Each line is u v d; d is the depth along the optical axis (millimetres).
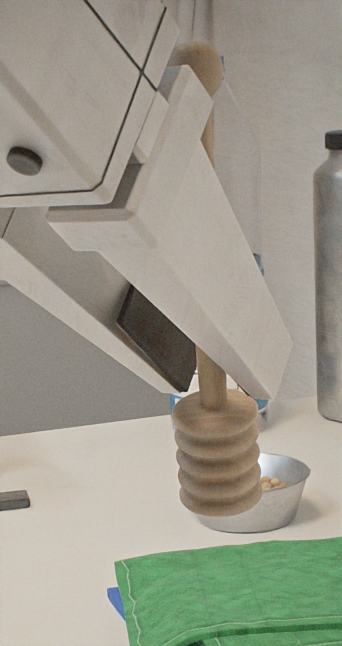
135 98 234
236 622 746
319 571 810
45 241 281
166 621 767
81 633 806
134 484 1074
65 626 818
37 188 234
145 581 820
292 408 1263
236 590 790
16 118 216
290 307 1604
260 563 828
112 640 794
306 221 1525
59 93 218
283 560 830
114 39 228
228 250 280
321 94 1442
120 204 239
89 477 1099
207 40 1765
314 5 1431
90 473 1109
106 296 299
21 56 210
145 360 313
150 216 242
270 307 301
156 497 1039
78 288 291
